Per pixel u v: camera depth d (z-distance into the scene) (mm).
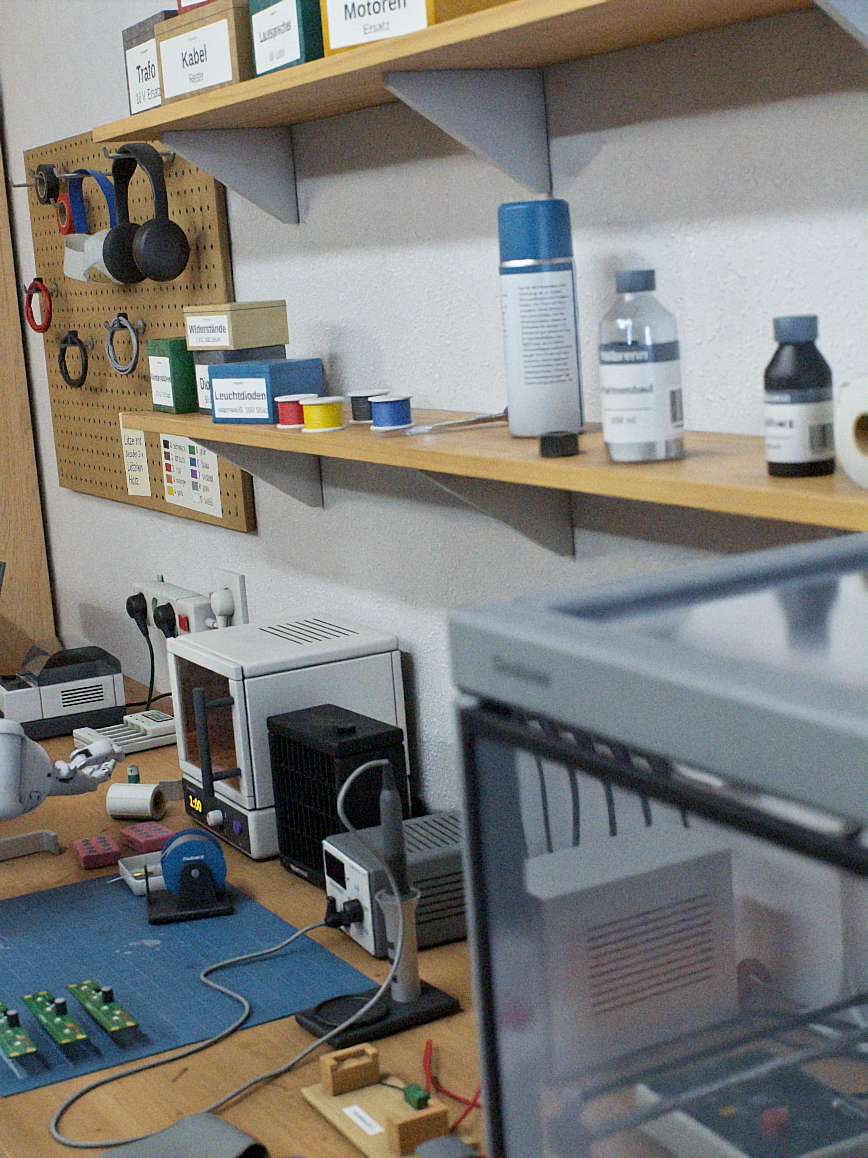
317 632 2079
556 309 1528
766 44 1380
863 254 1324
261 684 1954
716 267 1476
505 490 1681
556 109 1641
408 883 1548
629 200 1566
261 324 2009
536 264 1519
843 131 1322
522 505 1692
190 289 2421
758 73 1393
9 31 3004
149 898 1838
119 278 2447
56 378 2994
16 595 3202
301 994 1615
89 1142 1359
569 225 1534
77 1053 1524
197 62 1867
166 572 2729
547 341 1530
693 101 1468
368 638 2025
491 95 1623
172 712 2694
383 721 2033
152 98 2055
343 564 2182
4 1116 1421
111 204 2513
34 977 1699
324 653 1987
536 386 1538
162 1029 1561
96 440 2860
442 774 2040
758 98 1398
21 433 3171
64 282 2882
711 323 1493
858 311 1338
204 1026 1561
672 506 1580
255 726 1957
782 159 1385
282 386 1889
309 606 2288
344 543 2170
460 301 1844
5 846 2054
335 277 2083
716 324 1488
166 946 1754
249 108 1834
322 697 1992
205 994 1631
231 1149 1301
